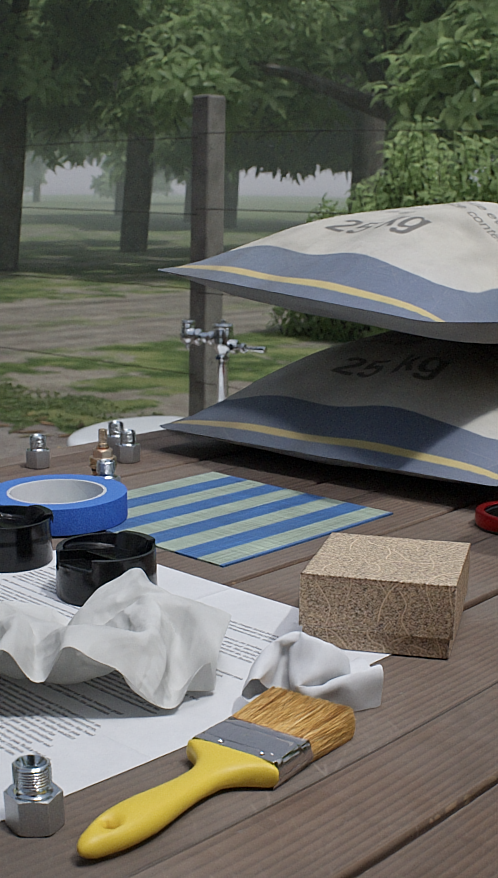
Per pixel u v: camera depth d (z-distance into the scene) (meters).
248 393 1.218
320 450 1.092
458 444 1.041
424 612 0.667
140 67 14.672
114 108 14.630
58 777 0.521
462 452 1.031
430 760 0.545
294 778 0.528
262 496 1.035
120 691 0.620
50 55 14.554
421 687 0.632
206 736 0.539
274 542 0.897
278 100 14.282
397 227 1.111
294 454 1.120
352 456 1.069
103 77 15.016
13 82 14.715
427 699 0.616
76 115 15.302
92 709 0.596
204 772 0.506
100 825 0.458
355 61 14.773
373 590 0.673
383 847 0.469
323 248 1.143
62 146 22.801
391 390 1.123
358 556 0.715
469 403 1.091
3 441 4.873
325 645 0.599
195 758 0.527
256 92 14.047
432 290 1.006
